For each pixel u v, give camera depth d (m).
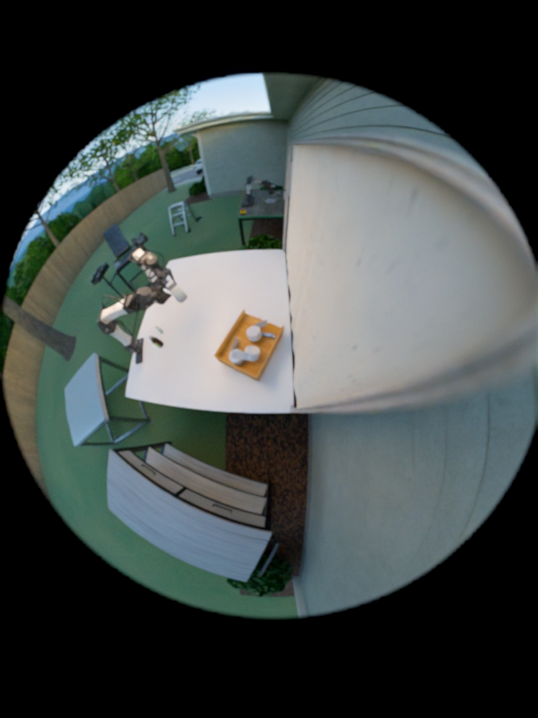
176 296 0.821
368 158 0.092
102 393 0.960
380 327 0.166
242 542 0.487
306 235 0.512
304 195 0.440
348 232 0.211
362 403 0.157
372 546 0.213
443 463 0.169
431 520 0.101
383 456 0.403
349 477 0.587
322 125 0.436
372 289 0.169
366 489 0.430
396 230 0.105
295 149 0.450
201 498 0.719
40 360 1.538
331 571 0.280
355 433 0.635
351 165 0.135
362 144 0.062
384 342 0.160
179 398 0.845
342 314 0.264
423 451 0.243
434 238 0.067
